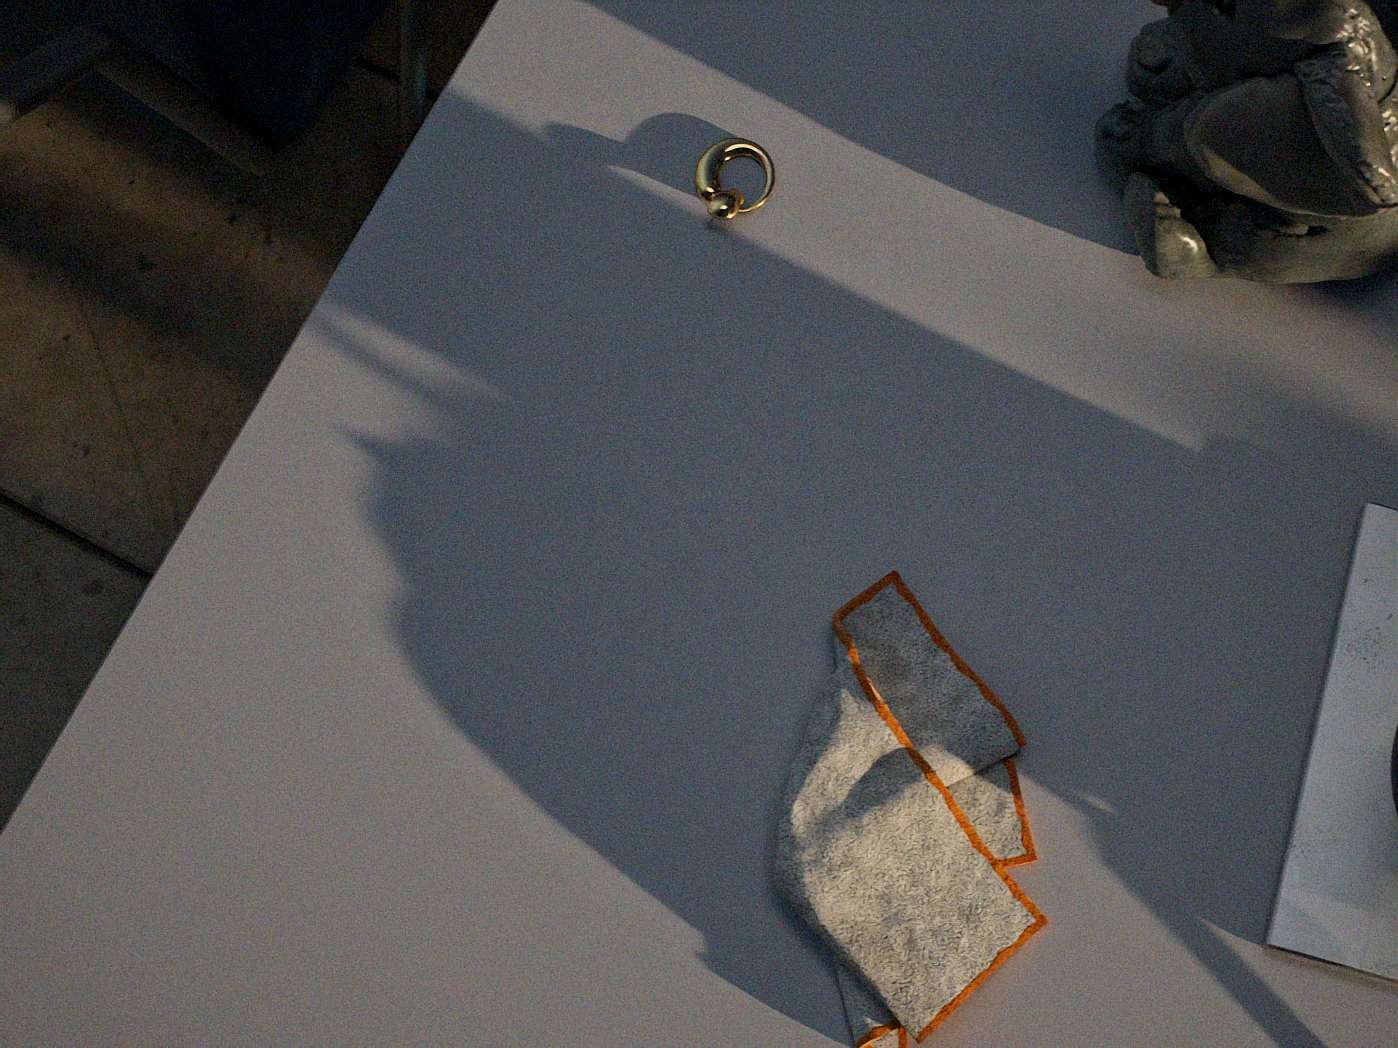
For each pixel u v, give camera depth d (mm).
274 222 2275
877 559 1444
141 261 2261
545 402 1464
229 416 2224
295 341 1470
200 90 1814
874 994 1357
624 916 1386
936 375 1475
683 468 1456
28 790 1396
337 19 1880
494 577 1435
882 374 1475
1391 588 1435
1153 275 1496
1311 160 1361
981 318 1486
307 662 1419
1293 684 1431
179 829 1392
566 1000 1373
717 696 1420
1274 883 1400
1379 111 1323
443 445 1456
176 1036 1362
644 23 1531
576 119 1513
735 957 1382
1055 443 1466
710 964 1380
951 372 1476
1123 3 1543
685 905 1388
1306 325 1490
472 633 1426
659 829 1399
